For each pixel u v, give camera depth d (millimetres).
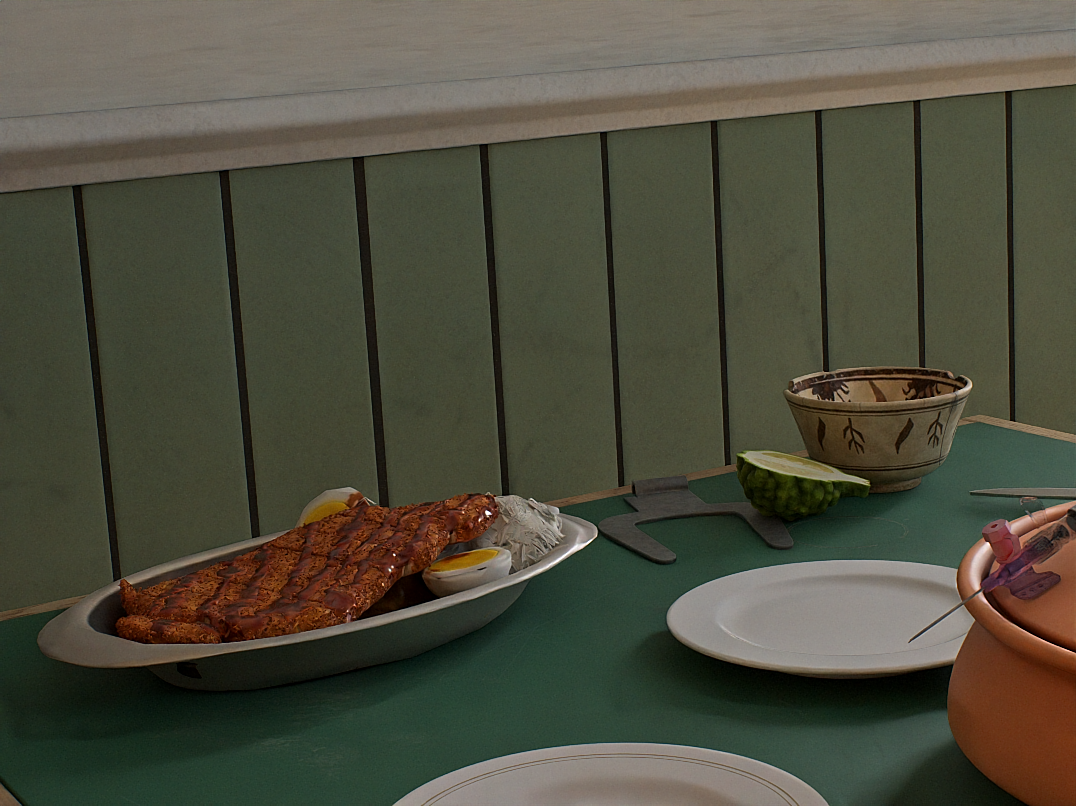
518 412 1474
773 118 1551
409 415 1431
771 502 1123
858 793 757
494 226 1443
